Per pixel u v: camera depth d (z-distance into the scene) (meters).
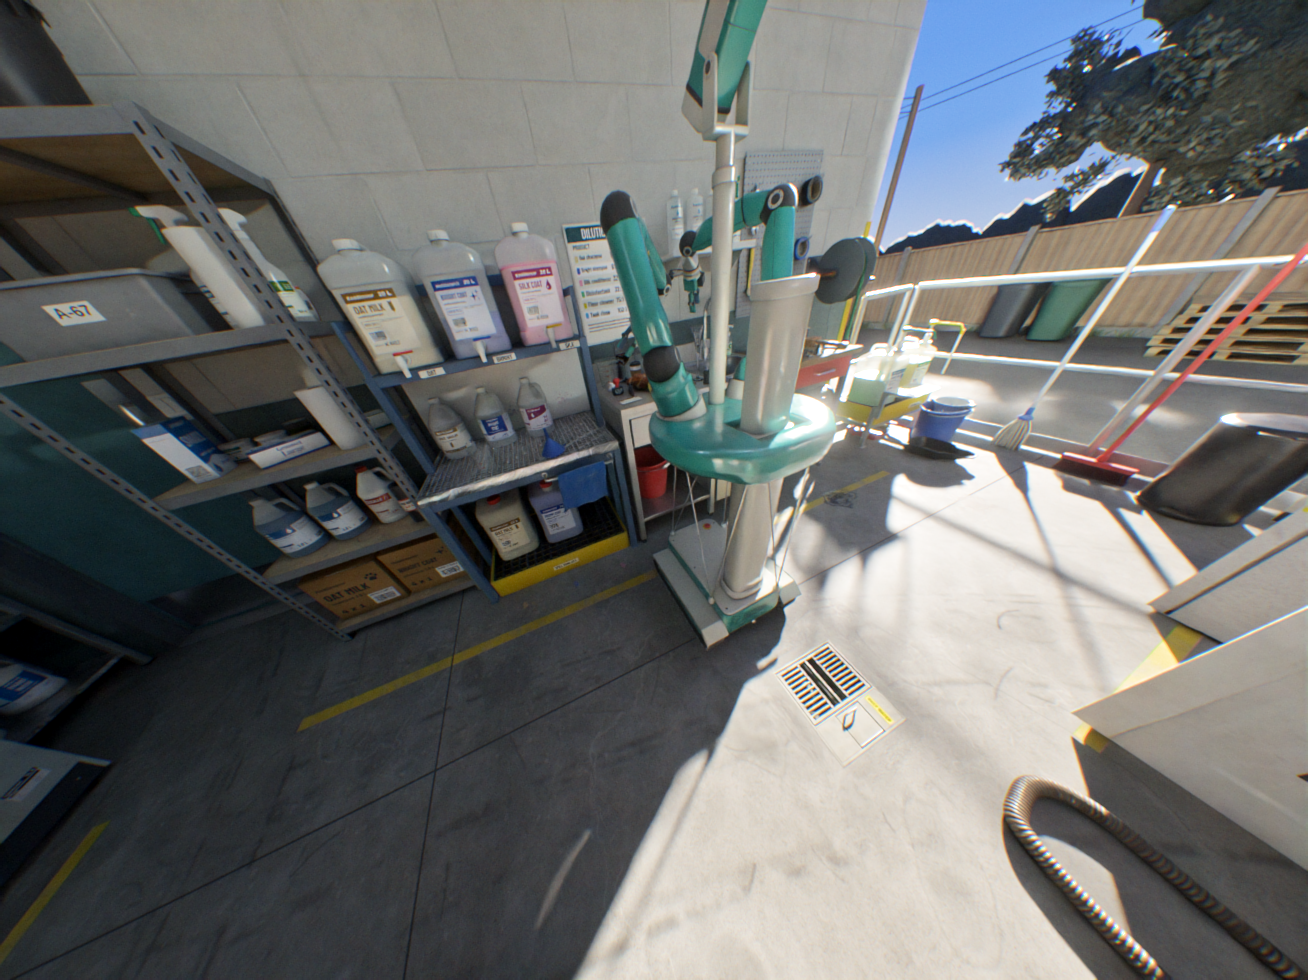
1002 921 0.618
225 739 1.143
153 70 0.784
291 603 1.248
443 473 1.277
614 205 0.615
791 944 0.633
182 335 0.816
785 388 0.673
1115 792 0.738
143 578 1.431
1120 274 1.480
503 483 1.202
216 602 1.615
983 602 1.187
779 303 0.558
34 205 0.808
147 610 1.492
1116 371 1.580
